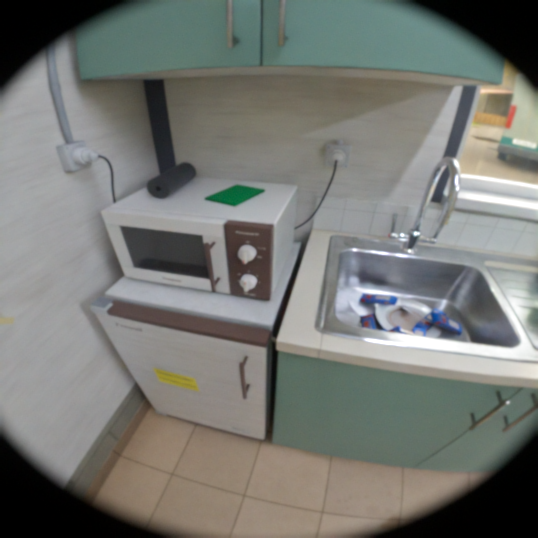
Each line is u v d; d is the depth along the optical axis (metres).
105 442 0.983
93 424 0.912
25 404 0.641
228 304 0.772
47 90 0.564
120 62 0.562
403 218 0.947
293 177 0.965
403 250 0.912
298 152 0.909
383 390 0.653
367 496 0.956
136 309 0.753
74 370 0.812
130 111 0.850
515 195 0.892
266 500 0.954
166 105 0.904
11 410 0.595
